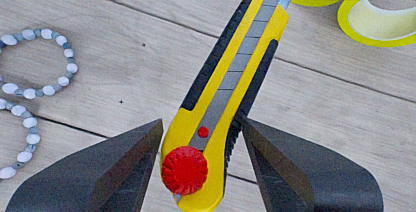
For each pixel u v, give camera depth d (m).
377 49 0.319
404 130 0.300
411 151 0.296
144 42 0.284
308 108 0.292
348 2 0.275
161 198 0.253
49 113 0.257
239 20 0.160
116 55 0.277
